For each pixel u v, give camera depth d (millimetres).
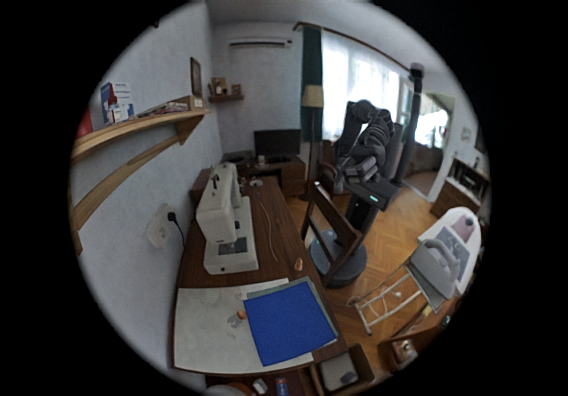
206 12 537
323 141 1825
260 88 1556
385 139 236
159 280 330
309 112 1649
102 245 147
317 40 1062
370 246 1346
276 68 1434
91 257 105
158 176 447
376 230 1530
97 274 106
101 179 167
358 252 1047
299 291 407
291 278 456
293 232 641
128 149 267
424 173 3198
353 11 560
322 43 1165
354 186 642
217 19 768
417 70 251
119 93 132
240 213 635
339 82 1544
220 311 342
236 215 624
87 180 122
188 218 693
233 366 197
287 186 1927
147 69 255
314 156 2296
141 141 329
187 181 738
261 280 450
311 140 1678
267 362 215
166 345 197
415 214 1694
